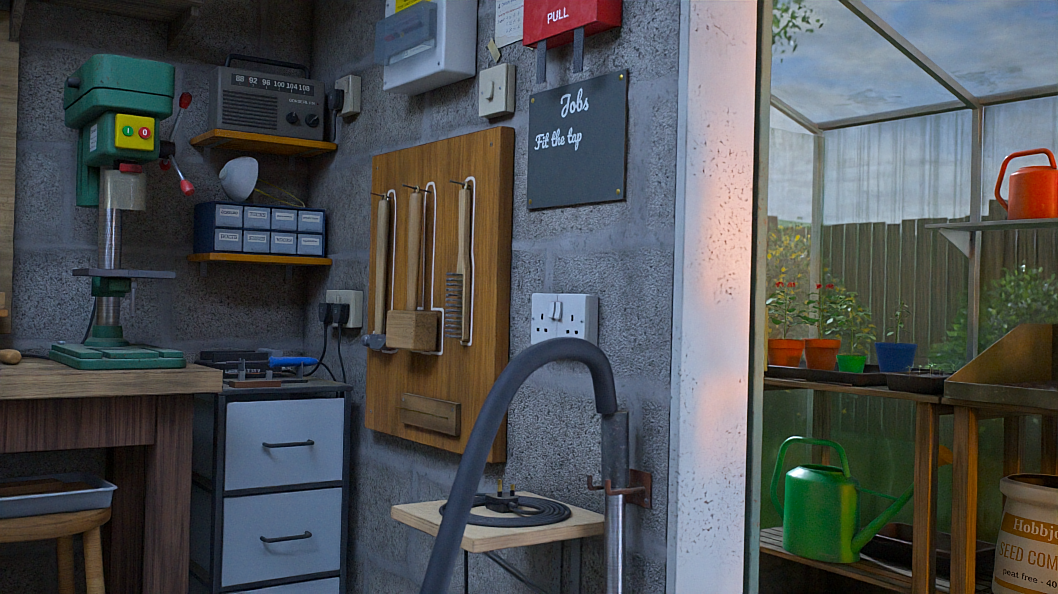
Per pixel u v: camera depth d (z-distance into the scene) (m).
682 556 1.406
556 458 1.639
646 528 1.454
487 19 1.851
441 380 1.896
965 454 2.579
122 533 2.191
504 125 1.791
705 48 1.423
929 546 2.669
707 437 1.433
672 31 1.435
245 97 2.279
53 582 2.212
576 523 1.467
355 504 2.268
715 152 1.437
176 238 2.361
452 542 1.184
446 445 1.874
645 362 1.464
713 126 1.434
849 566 2.973
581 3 1.529
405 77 1.952
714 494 1.442
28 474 2.180
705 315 1.428
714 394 1.440
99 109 1.911
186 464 1.917
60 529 1.739
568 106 1.625
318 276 2.477
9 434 1.744
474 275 1.806
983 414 2.629
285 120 2.336
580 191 1.593
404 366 2.021
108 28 2.267
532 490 1.694
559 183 1.640
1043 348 2.891
